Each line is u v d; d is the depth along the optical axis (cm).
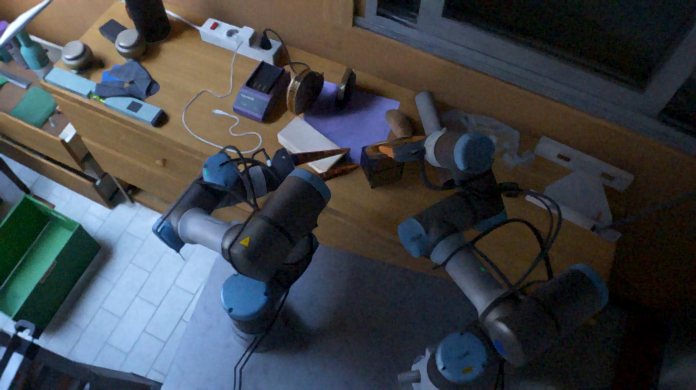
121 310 189.3
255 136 135.7
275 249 74.6
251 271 73.9
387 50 140.2
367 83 145.3
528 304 71.5
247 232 75.1
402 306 114.4
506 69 127.1
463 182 82.9
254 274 74.2
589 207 124.6
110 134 151.8
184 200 88.9
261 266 73.3
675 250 154.6
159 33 147.9
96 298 191.0
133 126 138.5
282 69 138.5
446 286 116.9
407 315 113.5
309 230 83.3
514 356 69.5
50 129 189.8
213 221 82.7
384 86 145.0
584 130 132.4
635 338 188.8
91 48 149.0
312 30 146.2
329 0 132.2
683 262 157.5
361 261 119.0
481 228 85.5
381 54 142.4
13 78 200.2
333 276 117.1
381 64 145.7
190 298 192.6
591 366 185.1
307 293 115.1
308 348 109.4
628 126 123.8
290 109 133.7
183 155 140.4
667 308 183.0
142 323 187.3
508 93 133.9
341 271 117.8
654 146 125.8
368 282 116.7
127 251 200.4
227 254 74.9
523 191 80.3
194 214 85.9
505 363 109.1
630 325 191.1
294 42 153.7
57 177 205.3
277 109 140.0
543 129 138.8
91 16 189.1
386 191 129.3
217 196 91.7
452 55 130.8
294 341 110.0
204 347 108.6
